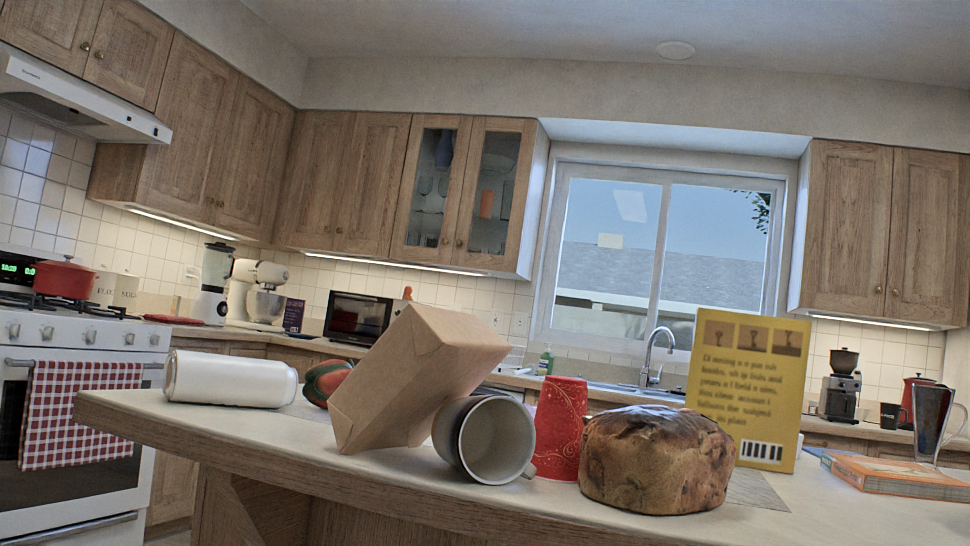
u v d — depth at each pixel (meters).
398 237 3.191
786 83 2.769
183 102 2.639
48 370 1.734
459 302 3.401
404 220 3.194
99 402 0.706
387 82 3.303
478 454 0.699
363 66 3.355
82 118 2.250
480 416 0.706
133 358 2.136
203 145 2.797
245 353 2.842
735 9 2.359
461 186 3.137
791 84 2.762
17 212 2.233
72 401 1.831
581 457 0.638
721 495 0.633
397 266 3.522
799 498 0.747
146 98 2.435
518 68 3.118
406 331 0.638
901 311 2.543
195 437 0.662
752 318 0.972
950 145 2.545
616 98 2.968
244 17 2.901
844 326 2.886
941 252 2.526
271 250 3.753
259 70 3.070
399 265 3.314
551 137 3.336
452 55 3.204
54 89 1.893
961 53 2.283
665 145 3.177
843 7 2.185
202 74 2.723
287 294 3.686
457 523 0.576
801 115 2.735
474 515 0.573
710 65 2.867
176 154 2.644
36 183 2.300
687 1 2.368
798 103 2.744
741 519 0.606
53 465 1.767
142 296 2.915
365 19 2.921
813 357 2.907
